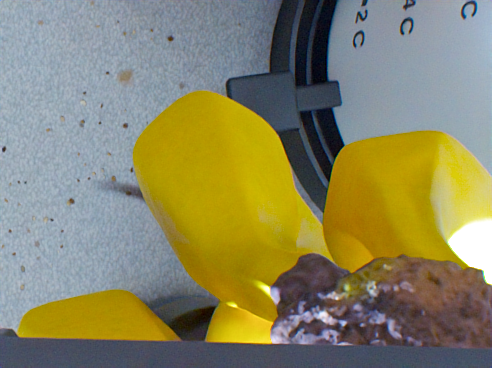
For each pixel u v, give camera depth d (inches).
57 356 2.45
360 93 14.92
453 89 13.03
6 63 16.05
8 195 15.93
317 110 16.21
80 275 16.08
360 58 14.85
